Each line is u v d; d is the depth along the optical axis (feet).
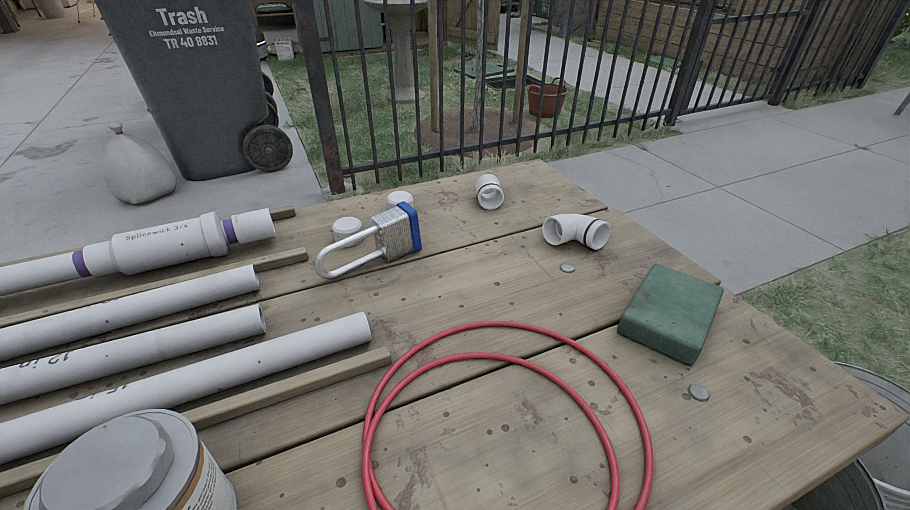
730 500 0.889
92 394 1.093
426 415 1.046
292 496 0.896
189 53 6.242
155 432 0.719
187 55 6.246
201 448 0.768
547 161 8.062
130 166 6.383
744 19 8.648
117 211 6.593
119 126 6.278
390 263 1.527
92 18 21.298
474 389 1.105
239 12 6.252
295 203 6.786
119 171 6.350
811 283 5.293
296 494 0.899
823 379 1.129
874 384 3.097
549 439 0.996
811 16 9.421
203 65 6.405
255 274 1.430
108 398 0.986
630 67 8.073
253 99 7.011
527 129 9.026
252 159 7.422
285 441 0.992
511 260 1.539
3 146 8.592
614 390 1.102
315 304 1.357
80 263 1.363
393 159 7.204
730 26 12.476
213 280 1.323
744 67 9.357
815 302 5.042
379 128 9.329
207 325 1.172
